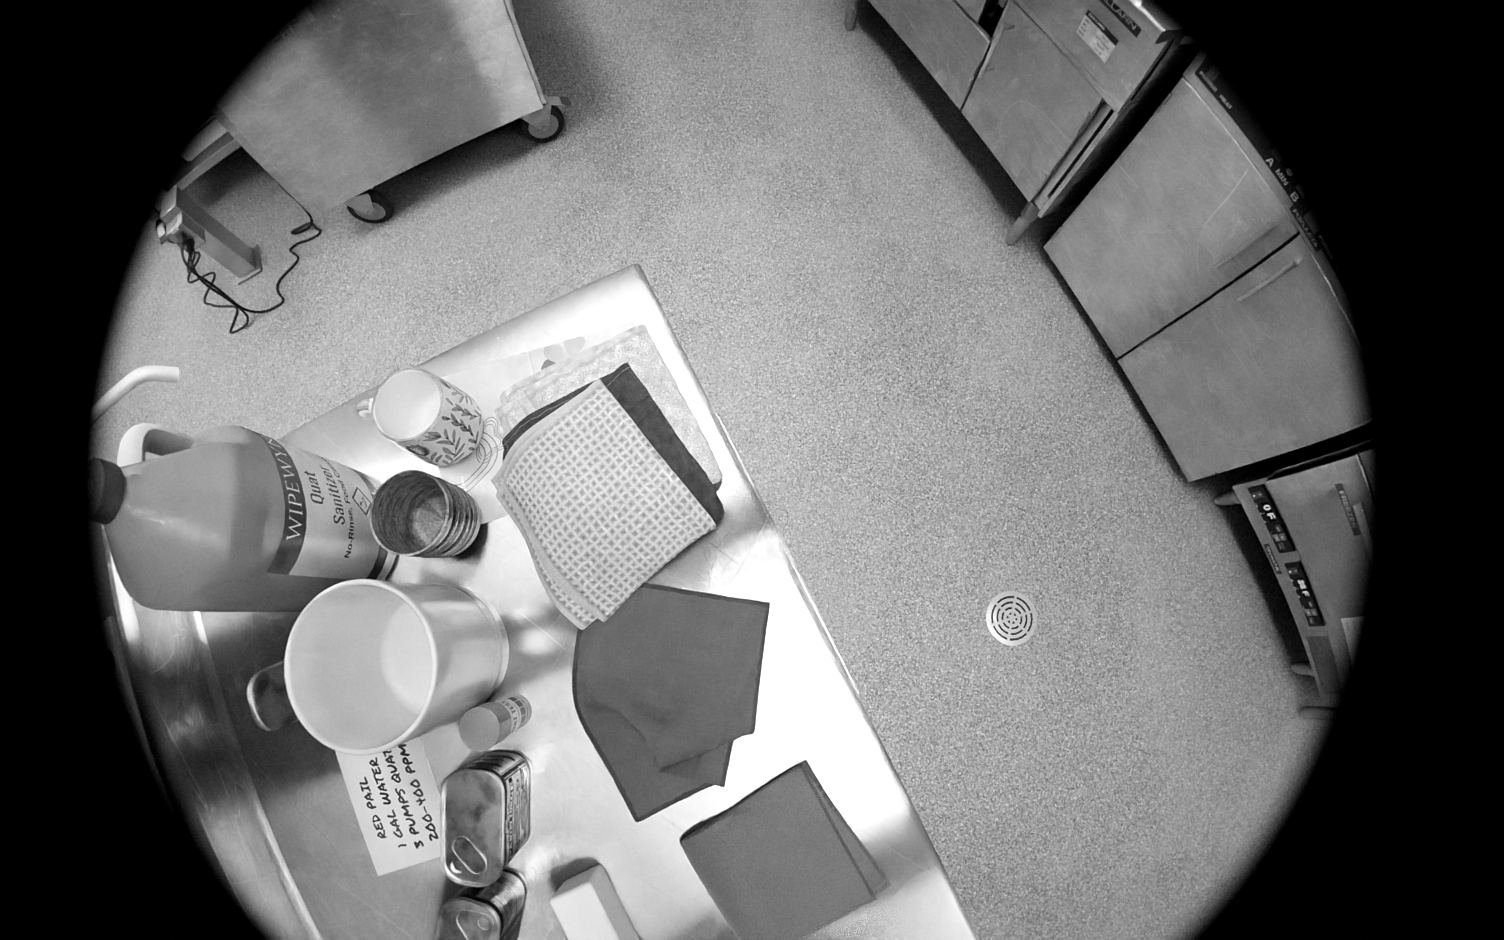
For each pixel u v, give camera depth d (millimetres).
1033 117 1274
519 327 630
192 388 1570
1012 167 1425
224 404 1558
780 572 576
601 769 540
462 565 579
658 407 564
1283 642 1406
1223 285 1099
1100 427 1528
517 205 1672
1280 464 1247
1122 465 1507
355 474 552
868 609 1438
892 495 1494
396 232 1661
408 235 1658
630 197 1672
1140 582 1445
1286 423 1083
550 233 1651
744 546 581
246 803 518
